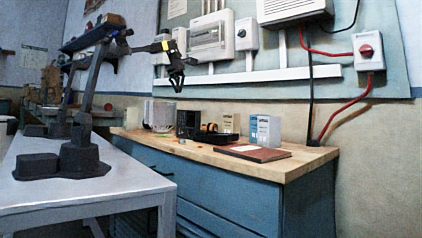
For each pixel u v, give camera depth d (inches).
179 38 60.28
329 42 35.11
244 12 49.08
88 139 29.56
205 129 46.89
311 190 26.39
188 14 62.99
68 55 145.52
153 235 35.24
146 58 77.06
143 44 79.89
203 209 28.74
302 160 25.58
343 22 33.84
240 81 45.75
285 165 23.80
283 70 39.29
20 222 18.27
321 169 28.86
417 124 25.91
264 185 23.17
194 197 30.15
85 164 28.04
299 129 37.29
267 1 39.88
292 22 37.43
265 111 42.76
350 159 30.65
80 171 27.45
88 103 31.23
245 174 24.67
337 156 32.03
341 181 30.94
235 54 49.23
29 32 162.05
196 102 56.73
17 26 157.19
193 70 58.15
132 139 43.39
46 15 171.22
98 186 24.40
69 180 25.26
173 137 42.16
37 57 163.47
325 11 32.76
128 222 42.08
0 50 145.66
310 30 37.81
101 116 74.02
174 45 43.67
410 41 27.60
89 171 28.19
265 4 40.09
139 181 27.09
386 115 28.37
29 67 159.06
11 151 34.52
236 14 50.64
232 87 48.45
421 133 25.53
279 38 41.14
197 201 29.63
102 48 33.59
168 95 64.06
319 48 36.22
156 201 25.11
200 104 55.63
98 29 94.88
